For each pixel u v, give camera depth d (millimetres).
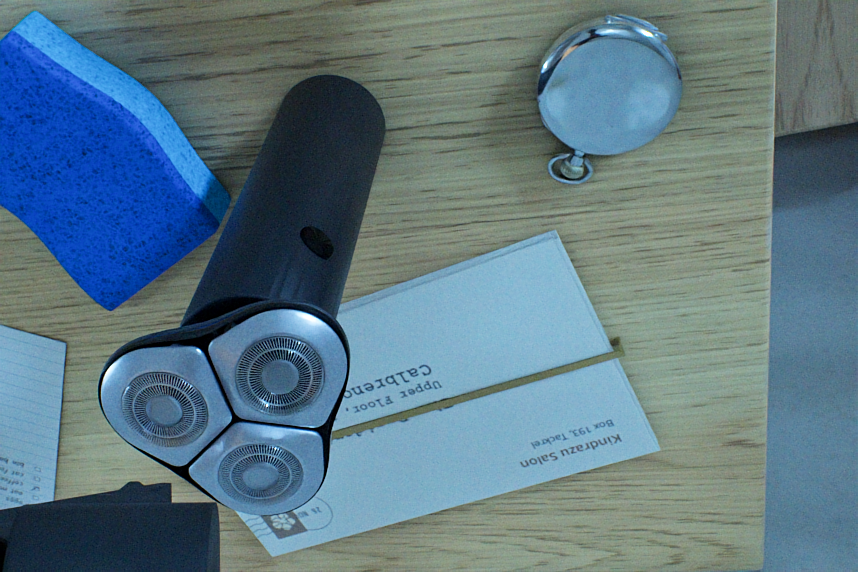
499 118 393
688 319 437
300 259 296
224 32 383
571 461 480
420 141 401
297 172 330
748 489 488
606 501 500
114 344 472
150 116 389
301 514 516
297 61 387
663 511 501
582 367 448
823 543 541
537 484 498
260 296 277
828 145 863
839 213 781
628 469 487
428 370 457
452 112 393
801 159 852
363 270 437
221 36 384
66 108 376
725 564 518
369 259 434
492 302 433
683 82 378
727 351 444
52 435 506
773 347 671
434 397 465
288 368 254
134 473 518
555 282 425
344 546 535
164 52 390
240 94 397
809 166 842
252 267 287
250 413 258
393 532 526
